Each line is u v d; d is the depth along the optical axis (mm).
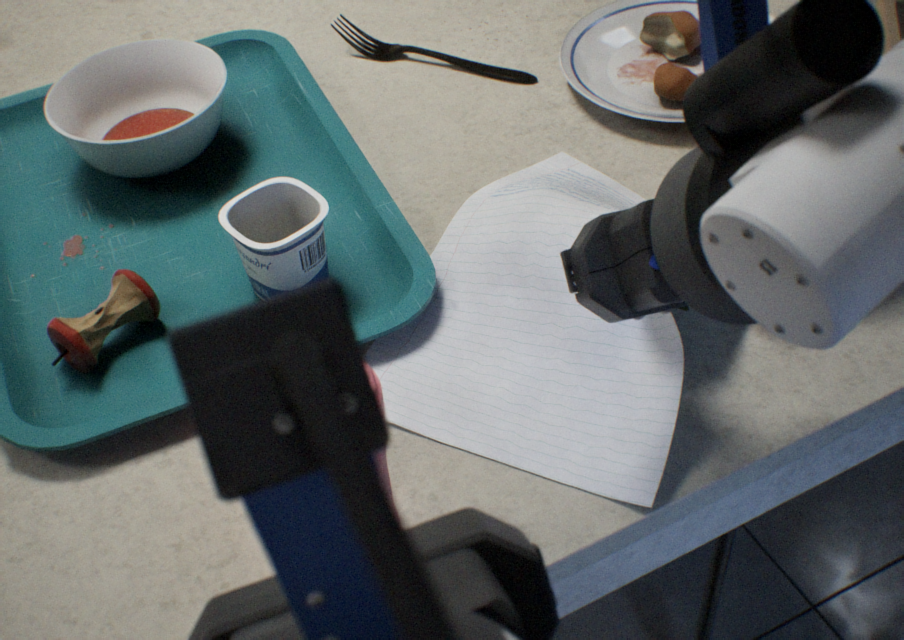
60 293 802
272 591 360
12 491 686
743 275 412
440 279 772
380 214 804
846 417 672
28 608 628
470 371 718
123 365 747
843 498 1508
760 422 674
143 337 764
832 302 376
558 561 620
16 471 697
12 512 675
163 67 920
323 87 962
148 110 928
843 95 409
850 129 389
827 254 373
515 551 360
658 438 649
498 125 903
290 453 223
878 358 700
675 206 495
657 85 882
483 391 706
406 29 1016
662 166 849
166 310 780
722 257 416
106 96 916
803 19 379
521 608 364
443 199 844
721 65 436
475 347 730
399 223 795
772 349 713
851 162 382
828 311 380
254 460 222
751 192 389
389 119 921
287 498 226
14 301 798
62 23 1079
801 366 701
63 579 639
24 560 650
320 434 162
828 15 381
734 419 677
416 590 138
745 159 458
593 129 888
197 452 695
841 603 1402
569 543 627
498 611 320
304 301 227
